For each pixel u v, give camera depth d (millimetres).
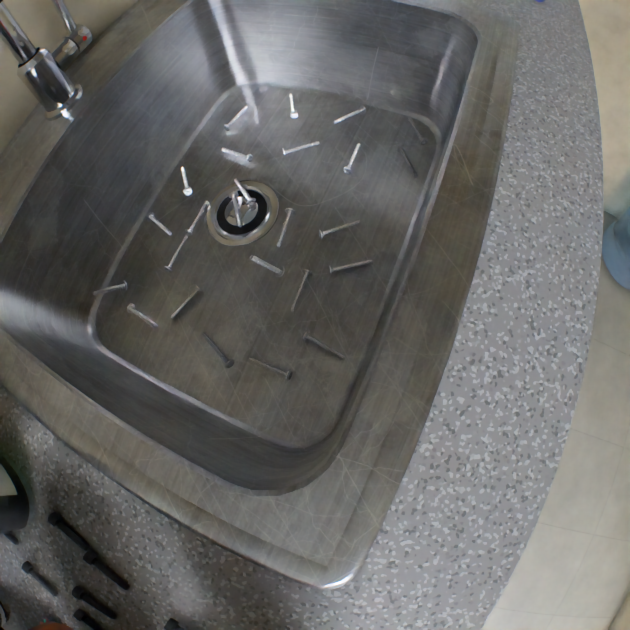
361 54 409
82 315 415
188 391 395
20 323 299
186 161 482
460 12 304
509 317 216
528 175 242
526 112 260
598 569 841
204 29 405
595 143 248
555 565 878
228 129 483
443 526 187
